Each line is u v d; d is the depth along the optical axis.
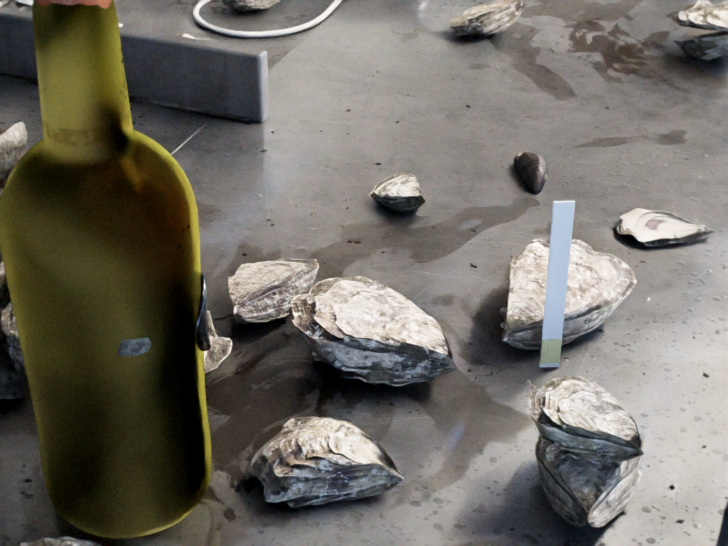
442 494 0.660
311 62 1.103
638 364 0.751
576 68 1.094
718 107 1.033
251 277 0.779
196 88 1.012
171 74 1.014
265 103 1.002
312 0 1.264
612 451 0.622
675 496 0.659
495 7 1.136
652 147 0.975
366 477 0.648
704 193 0.918
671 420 0.709
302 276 0.780
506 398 0.725
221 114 1.013
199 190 0.919
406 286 0.818
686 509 0.651
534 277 0.767
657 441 0.695
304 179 0.933
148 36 1.008
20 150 0.841
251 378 0.738
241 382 0.735
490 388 0.733
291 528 0.640
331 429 0.662
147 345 0.566
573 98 1.045
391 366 0.720
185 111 1.022
